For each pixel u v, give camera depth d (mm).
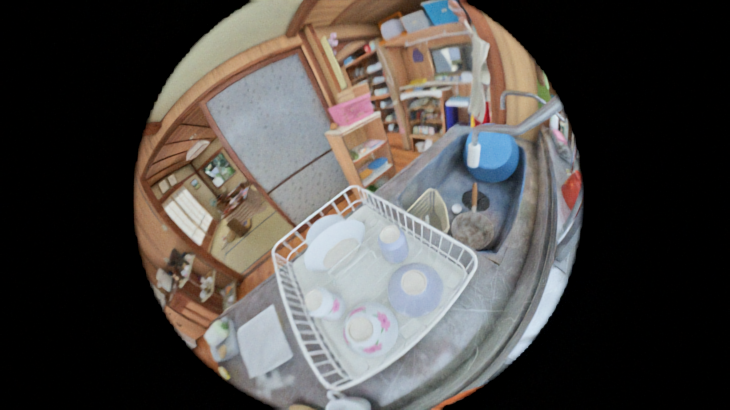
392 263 342
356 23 1006
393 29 930
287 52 899
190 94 526
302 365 199
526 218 250
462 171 728
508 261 218
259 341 250
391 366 170
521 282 153
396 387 127
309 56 1016
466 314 194
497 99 463
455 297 146
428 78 1530
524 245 214
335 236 266
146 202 433
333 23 861
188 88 471
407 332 214
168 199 1661
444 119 1491
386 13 821
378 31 1179
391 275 320
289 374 176
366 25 1069
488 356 75
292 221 1664
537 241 166
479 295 207
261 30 508
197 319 728
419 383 120
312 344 242
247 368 165
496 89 429
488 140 510
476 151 248
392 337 194
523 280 149
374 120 1266
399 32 943
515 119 439
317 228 344
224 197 4384
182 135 1324
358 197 1707
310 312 229
